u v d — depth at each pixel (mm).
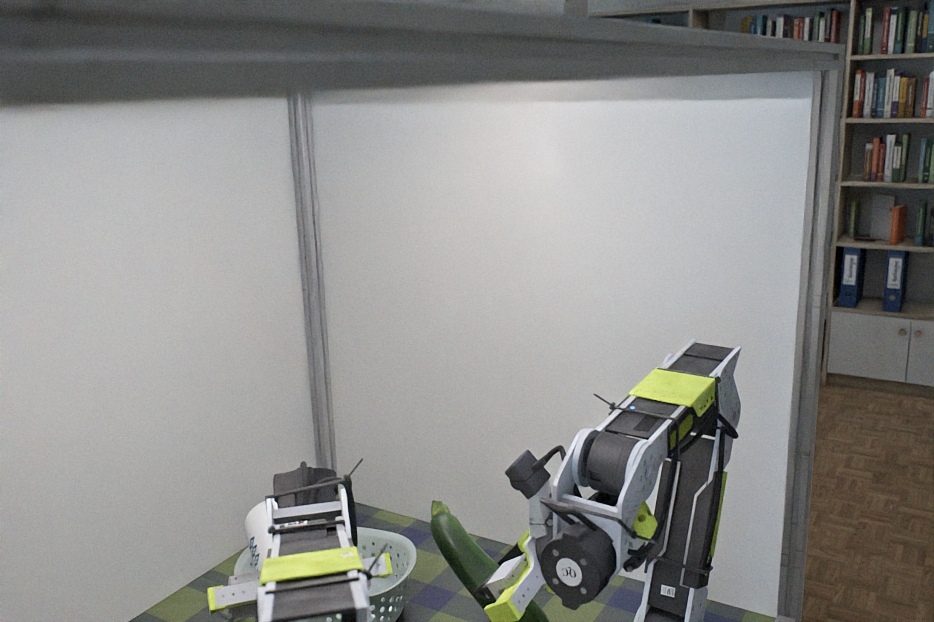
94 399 1266
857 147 4626
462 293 1480
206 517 1480
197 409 1438
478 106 1382
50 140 1166
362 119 1504
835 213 4473
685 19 4929
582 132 1302
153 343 1347
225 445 1501
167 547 1413
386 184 1509
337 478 807
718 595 1363
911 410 4334
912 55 4138
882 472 3683
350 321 1624
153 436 1365
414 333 1553
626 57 478
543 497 870
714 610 1345
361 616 510
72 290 1217
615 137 1277
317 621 1276
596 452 811
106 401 1284
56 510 1232
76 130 1197
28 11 185
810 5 4548
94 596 1302
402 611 1366
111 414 1294
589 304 1362
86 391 1253
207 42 234
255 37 249
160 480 1387
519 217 1390
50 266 1185
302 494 809
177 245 1367
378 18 285
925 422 4184
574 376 1405
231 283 1473
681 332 1294
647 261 1296
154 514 1383
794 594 1266
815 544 3143
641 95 1243
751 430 1274
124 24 212
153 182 1315
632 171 1276
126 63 206
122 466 1321
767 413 1256
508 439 1501
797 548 1248
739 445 1289
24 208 1144
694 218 1245
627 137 1268
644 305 1315
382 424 1642
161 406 1373
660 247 1281
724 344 1265
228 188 1445
